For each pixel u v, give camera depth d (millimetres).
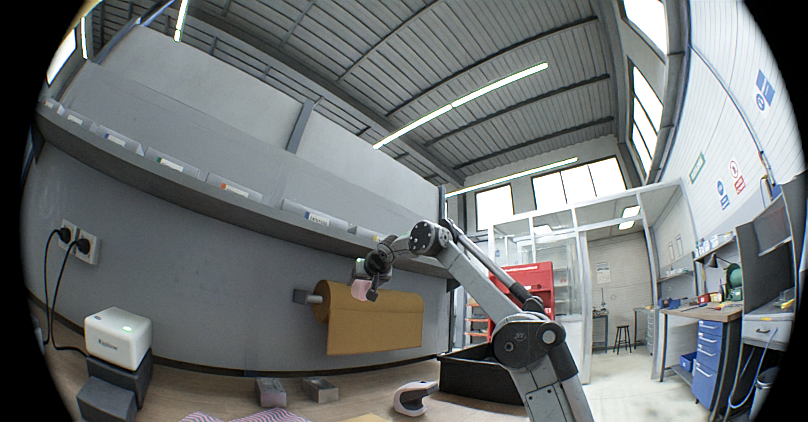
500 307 261
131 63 273
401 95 4608
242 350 487
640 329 3139
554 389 165
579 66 3221
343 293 629
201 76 527
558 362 144
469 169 7175
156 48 347
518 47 3101
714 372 359
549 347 156
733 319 351
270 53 3072
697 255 1378
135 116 300
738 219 643
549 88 3919
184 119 442
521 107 4410
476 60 3635
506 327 201
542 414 160
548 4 2269
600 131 4689
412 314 816
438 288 1195
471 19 2841
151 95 334
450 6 2687
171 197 368
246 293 534
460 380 596
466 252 6727
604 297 3955
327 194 820
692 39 561
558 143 5478
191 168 360
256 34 2768
